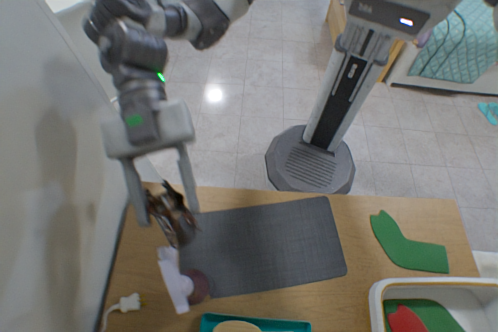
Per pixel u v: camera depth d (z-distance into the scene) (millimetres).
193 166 1661
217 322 506
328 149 1415
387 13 549
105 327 488
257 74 2074
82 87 445
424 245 588
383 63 850
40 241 365
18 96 315
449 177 1669
